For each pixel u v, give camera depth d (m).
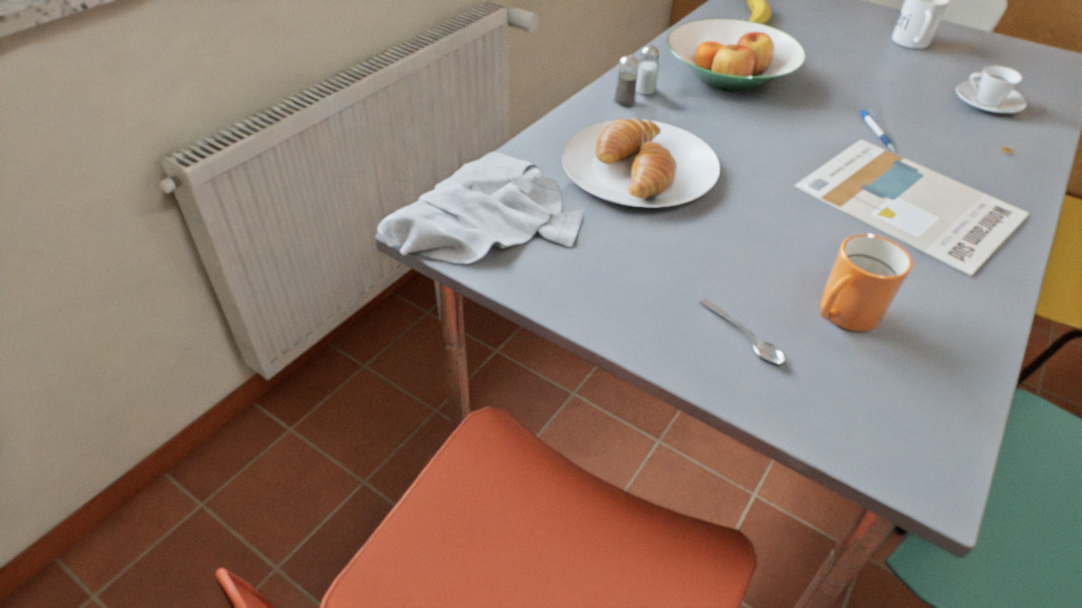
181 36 1.162
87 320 1.236
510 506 0.996
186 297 1.393
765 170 1.127
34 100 1.021
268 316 1.465
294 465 1.554
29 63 0.996
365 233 1.614
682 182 1.088
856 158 1.152
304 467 1.551
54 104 1.045
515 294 0.901
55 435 1.279
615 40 2.456
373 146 1.514
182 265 1.353
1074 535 0.996
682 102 1.282
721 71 1.288
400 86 1.505
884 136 1.197
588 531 0.976
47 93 1.031
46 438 1.267
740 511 1.504
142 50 1.119
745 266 0.954
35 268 1.123
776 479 1.564
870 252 0.871
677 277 0.934
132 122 1.155
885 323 0.882
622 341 0.847
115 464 1.420
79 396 1.287
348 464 1.560
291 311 1.521
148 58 1.132
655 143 1.089
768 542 1.454
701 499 1.522
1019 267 0.970
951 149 1.191
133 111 1.148
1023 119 1.273
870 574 1.411
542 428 1.645
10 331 1.132
